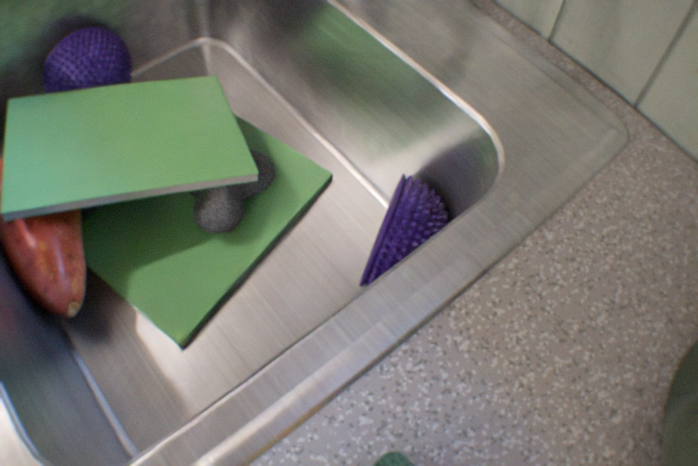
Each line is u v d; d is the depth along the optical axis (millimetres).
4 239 438
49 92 547
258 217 530
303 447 275
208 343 476
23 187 429
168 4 605
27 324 400
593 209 352
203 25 649
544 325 311
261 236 520
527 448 276
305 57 532
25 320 402
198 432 275
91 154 471
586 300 319
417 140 459
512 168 363
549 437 278
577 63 437
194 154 495
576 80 413
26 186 431
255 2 551
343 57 480
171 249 511
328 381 289
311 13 482
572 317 313
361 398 289
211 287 493
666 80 373
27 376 331
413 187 447
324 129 581
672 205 356
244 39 619
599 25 396
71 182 444
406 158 487
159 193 465
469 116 392
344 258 521
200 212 491
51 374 379
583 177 360
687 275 328
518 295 320
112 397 449
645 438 277
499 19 446
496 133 378
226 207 491
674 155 379
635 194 359
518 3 451
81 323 481
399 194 432
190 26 646
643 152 379
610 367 298
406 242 423
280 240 529
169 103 541
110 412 441
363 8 443
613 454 273
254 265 514
